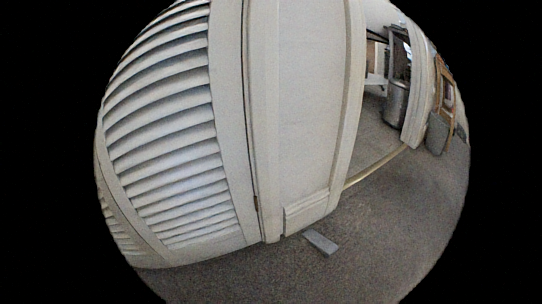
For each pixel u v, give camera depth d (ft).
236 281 1.348
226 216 1.313
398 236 1.649
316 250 1.670
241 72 0.836
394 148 3.208
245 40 0.740
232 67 0.796
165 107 0.730
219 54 0.722
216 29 0.632
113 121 0.524
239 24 0.672
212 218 1.268
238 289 1.270
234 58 0.773
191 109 0.845
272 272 1.466
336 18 0.872
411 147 3.248
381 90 7.244
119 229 0.743
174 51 0.589
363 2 2.683
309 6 0.749
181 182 0.998
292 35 0.837
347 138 1.463
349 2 0.753
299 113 1.156
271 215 1.469
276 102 0.965
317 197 1.719
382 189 2.332
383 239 1.667
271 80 0.880
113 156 0.600
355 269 1.419
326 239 1.700
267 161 1.150
